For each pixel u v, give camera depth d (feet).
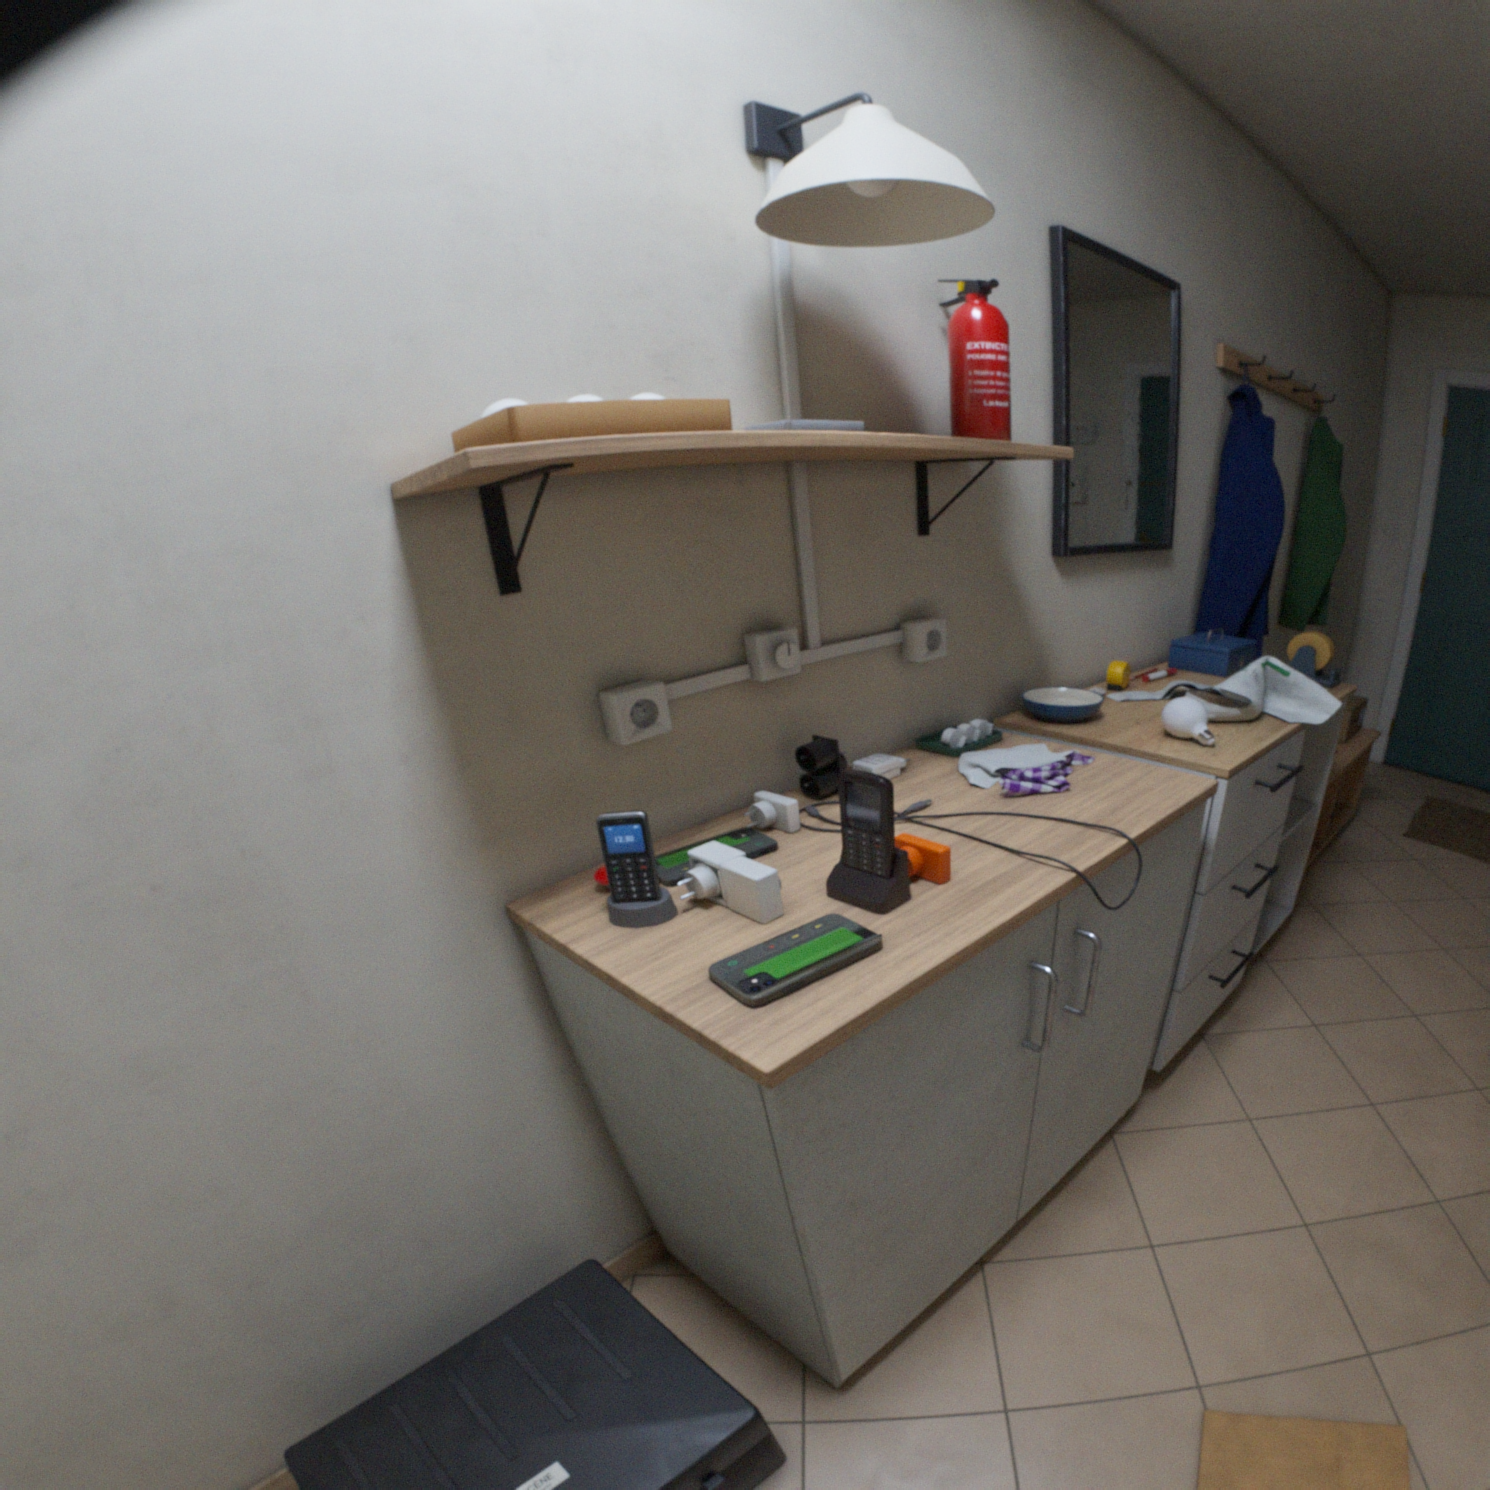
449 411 1.943
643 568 2.727
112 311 1.107
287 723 2.067
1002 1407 3.599
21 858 1.592
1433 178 3.857
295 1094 2.542
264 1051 2.399
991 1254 4.451
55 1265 1.938
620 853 2.623
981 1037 2.965
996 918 2.658
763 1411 3.633
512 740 2.674
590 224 1.848
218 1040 2.255
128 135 0.815
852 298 2.688
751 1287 3.624
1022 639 4.633
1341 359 6.768
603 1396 2.952
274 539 1.782
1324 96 2.995
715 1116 2.592
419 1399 2.875
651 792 3.224
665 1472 2.657
